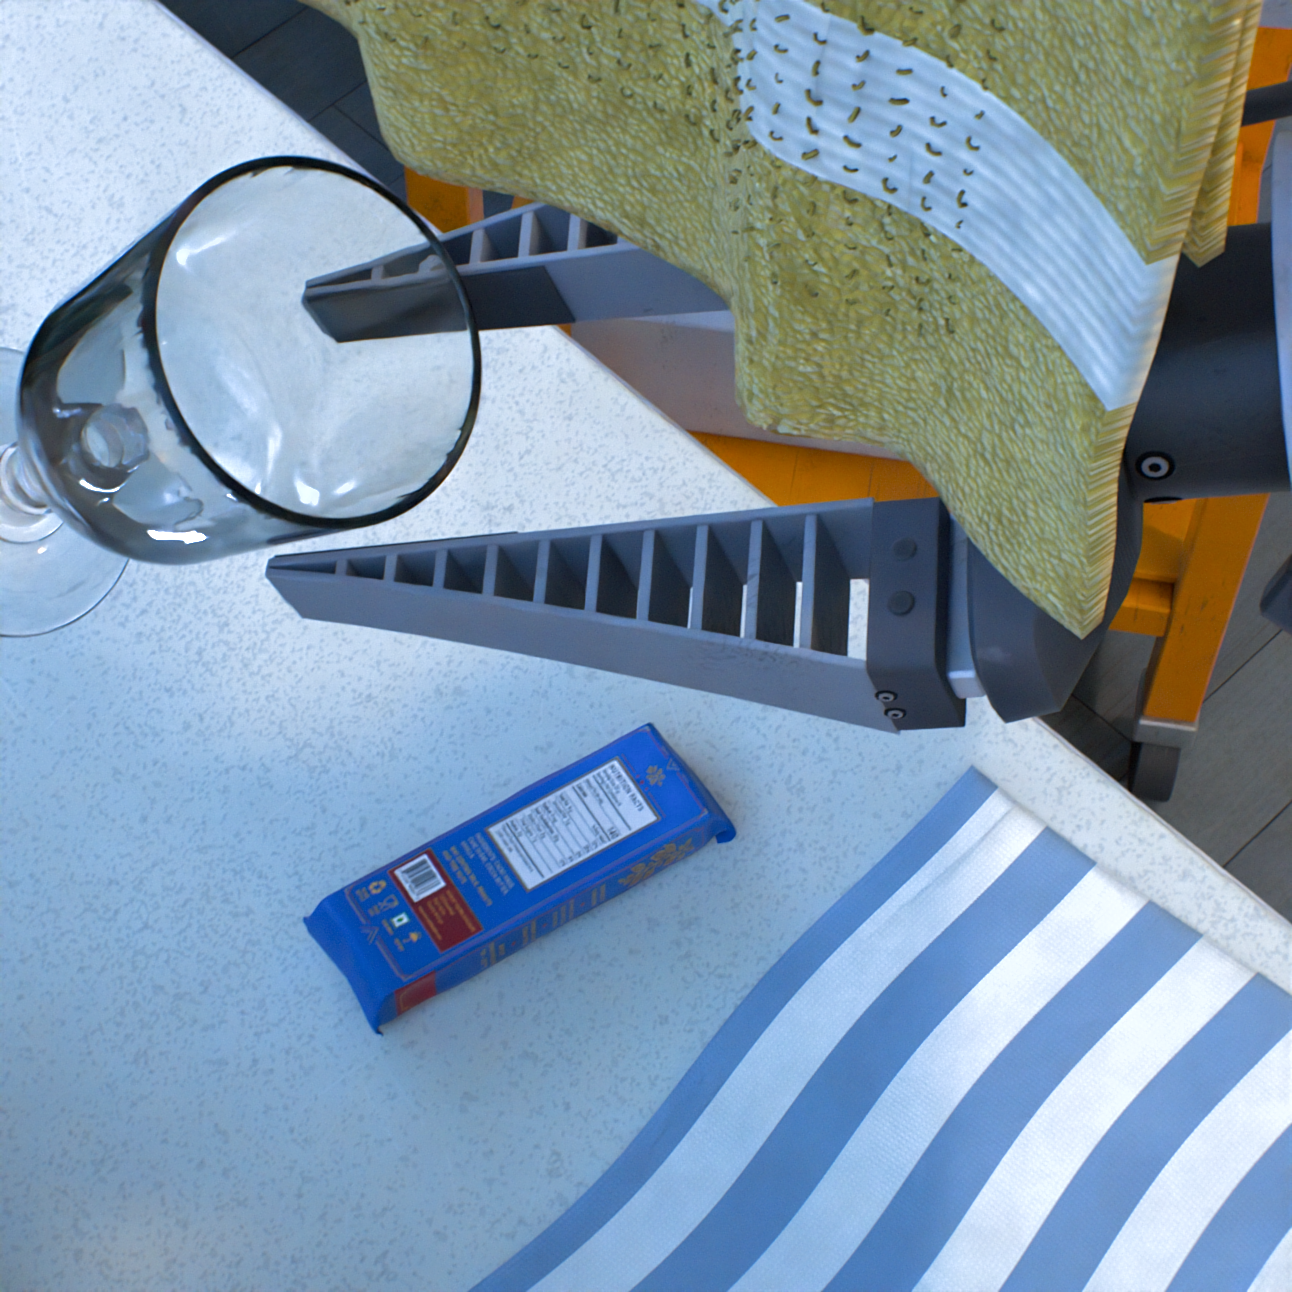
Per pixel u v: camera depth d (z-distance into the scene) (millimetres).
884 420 433
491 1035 809
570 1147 792
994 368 403
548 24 437
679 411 1738
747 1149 790
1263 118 481
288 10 2230
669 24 423
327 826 843
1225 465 529
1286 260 503
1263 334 518
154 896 831
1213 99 328
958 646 528
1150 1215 782
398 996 796
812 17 374
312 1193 785
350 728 859
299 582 572
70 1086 800
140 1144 792
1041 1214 782
